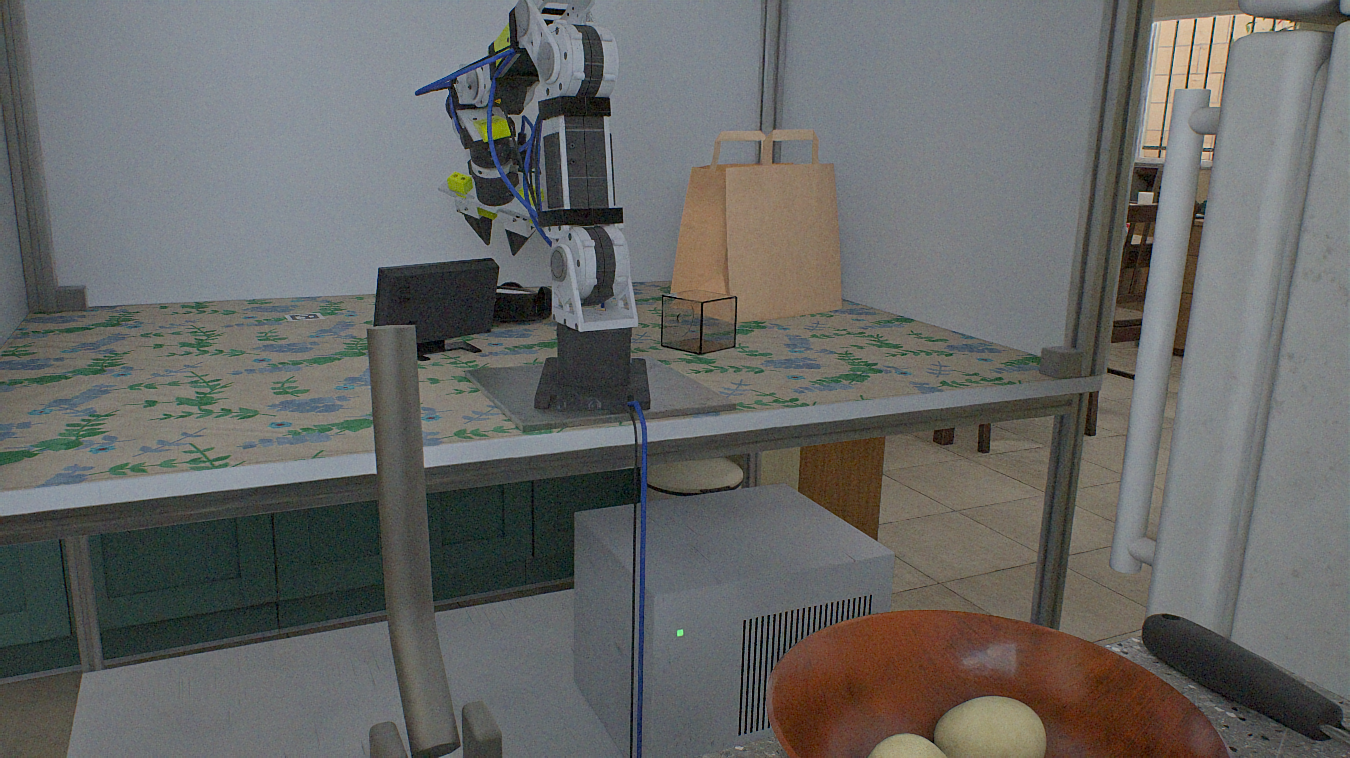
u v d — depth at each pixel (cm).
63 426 104.8
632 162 201.3
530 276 198.0
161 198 168.6
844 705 45.3
